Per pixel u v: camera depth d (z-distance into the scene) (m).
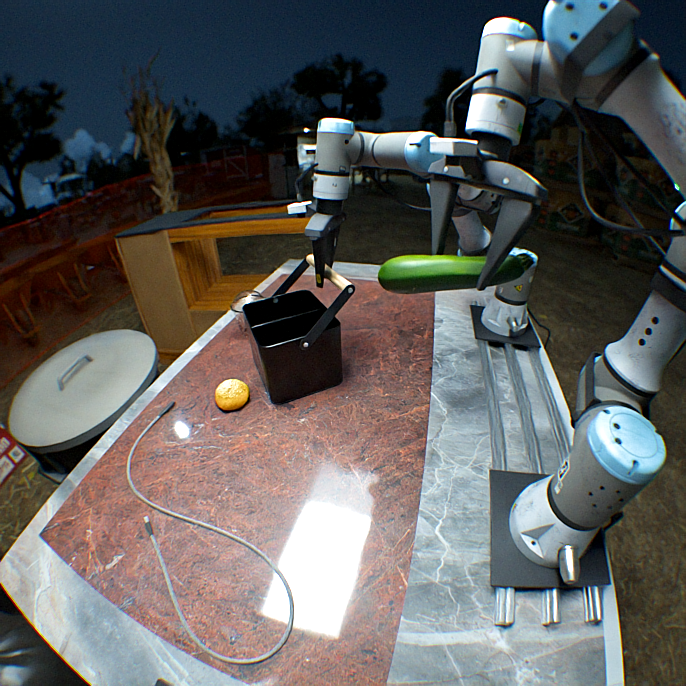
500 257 0.299
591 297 2.646
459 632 0.252
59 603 0.228
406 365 0.678
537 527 0.290
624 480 0.194
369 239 4.115
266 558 0.336
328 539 0.366
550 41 0.120
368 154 0.473
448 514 0.391
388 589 0.306
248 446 0.500
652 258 3.421
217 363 0.696
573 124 8.168
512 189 0.258
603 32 0.093
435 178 0.362
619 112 0.135
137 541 0.336
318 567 0.333
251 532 0.371
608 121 5.929
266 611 0.281
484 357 0.665
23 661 0.269
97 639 0.207
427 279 0.356
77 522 0.339
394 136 0.419
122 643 0.213
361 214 5.630
